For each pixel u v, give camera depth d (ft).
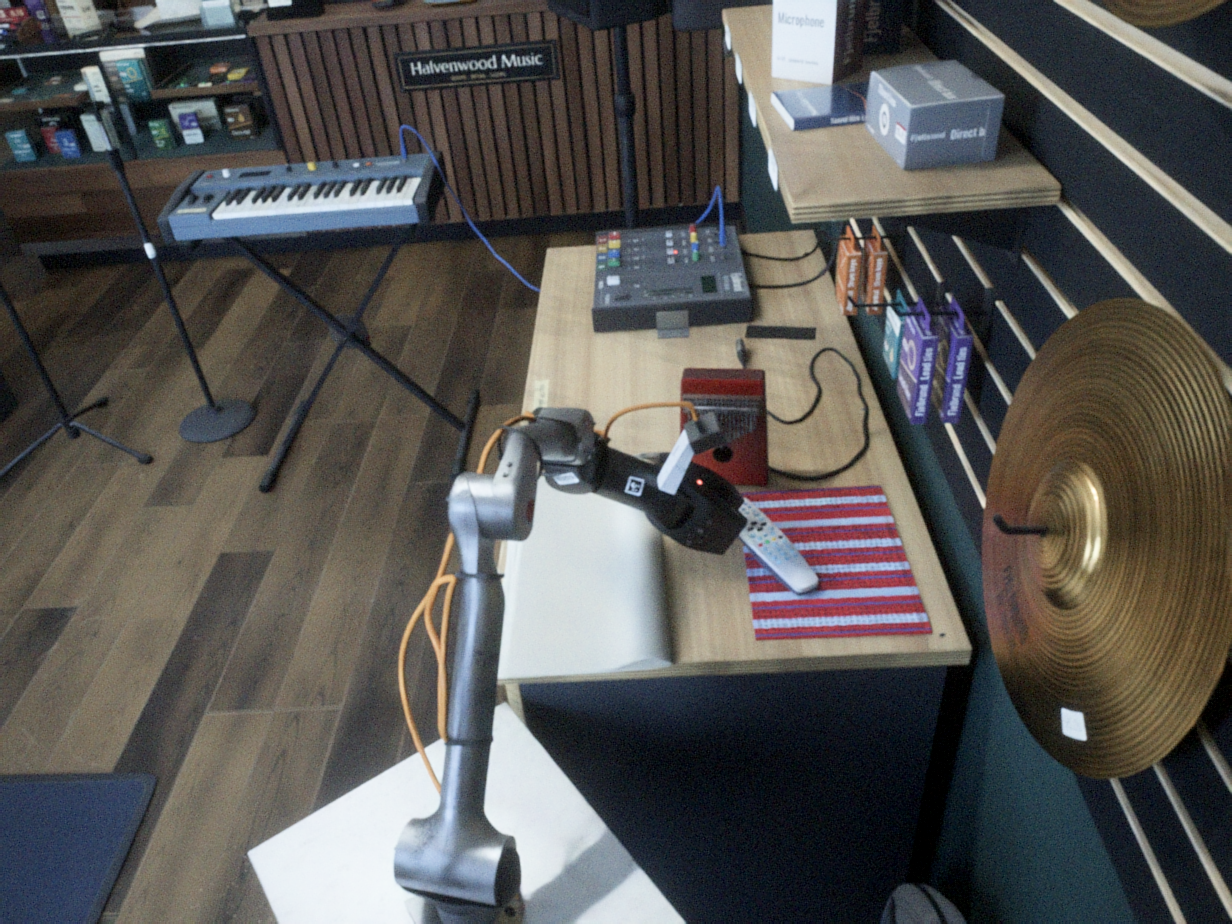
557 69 12.405
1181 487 2.140
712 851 4.801
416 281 13.062
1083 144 2.681
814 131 3.342
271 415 10.640
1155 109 2.291
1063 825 3.257
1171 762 2.388
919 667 3.958
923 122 2.904
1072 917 3.224
